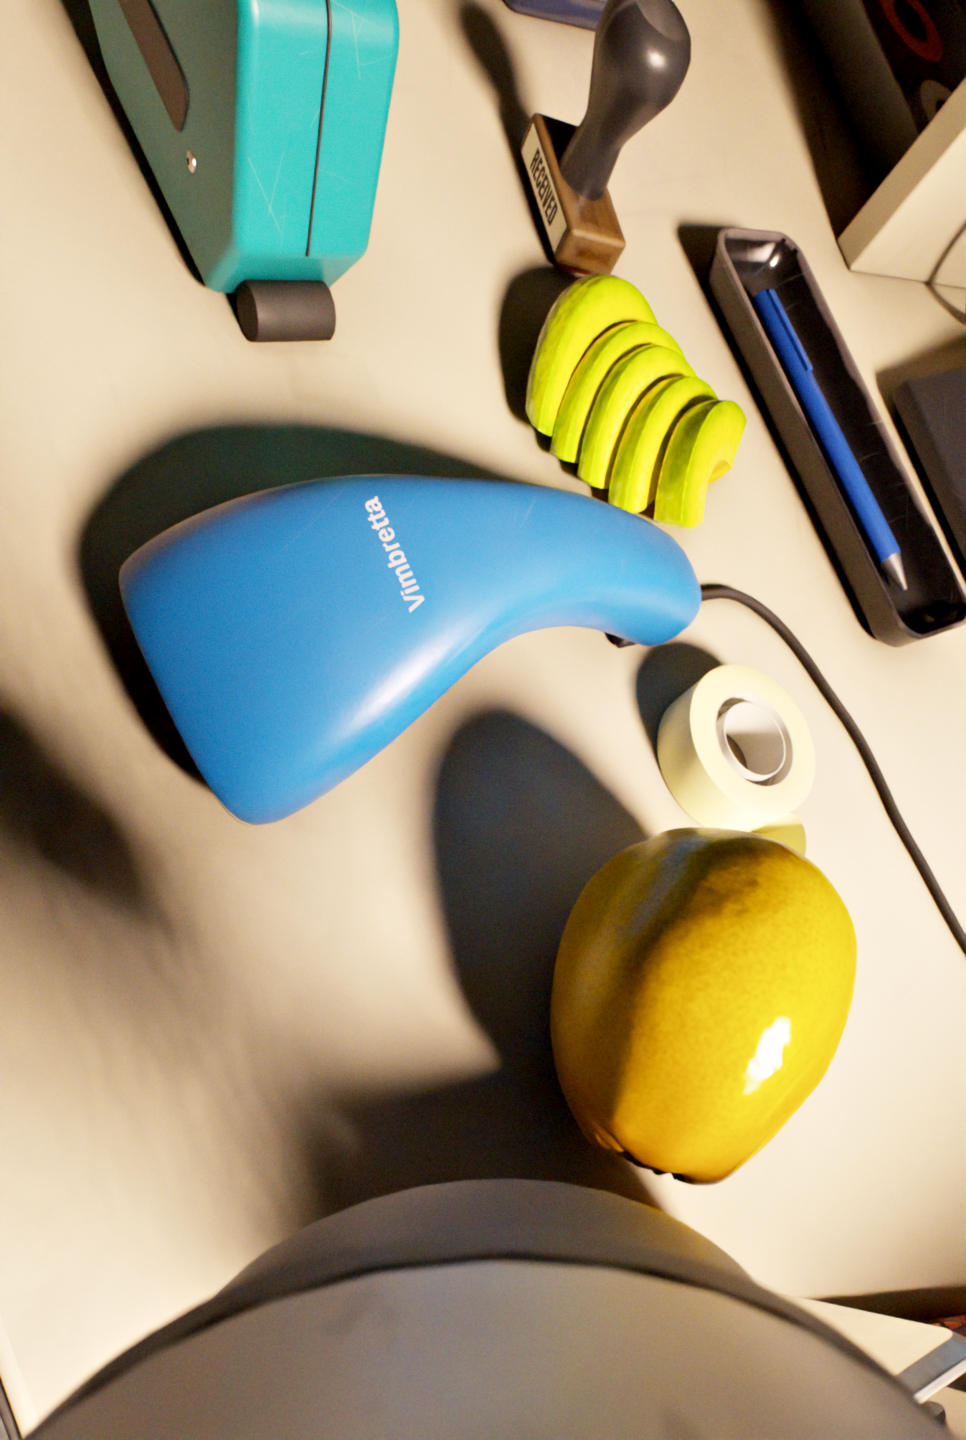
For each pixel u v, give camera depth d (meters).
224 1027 0.202
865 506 0.350
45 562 0.208
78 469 0.216
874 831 0.325
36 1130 0.181
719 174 0.376
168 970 0.200
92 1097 0.187
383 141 0.215
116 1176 0.186
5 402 0.212
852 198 0.424
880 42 0.410
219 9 0.184
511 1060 0.235
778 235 0.355
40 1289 0.175
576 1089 0.202
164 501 0.225
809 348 0.367
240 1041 0.203
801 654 0.324
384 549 0.183
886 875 0.323
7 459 0.209
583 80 0.347
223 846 0.212
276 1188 0.200
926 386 0.385
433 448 0.270
